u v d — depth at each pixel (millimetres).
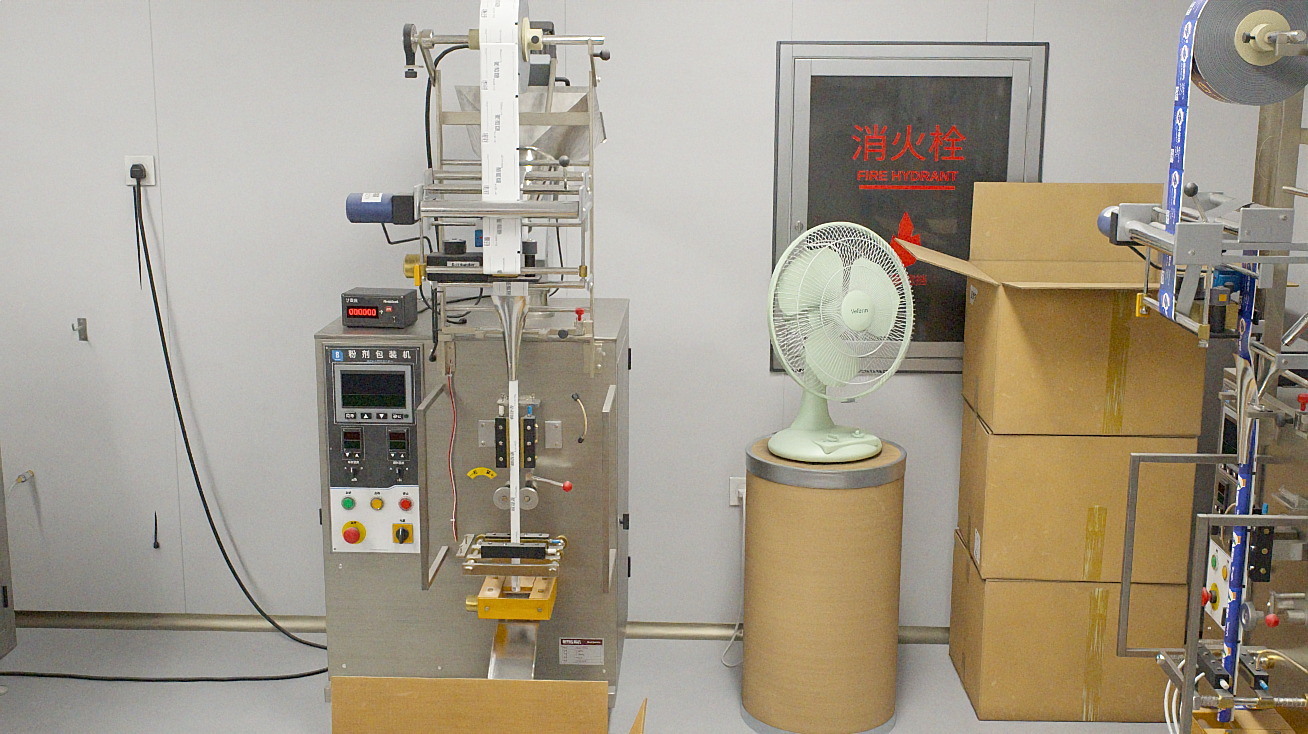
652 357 4304
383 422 3584
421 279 3236
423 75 4167
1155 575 3796
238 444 4397
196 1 4147
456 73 4163
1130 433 3731
